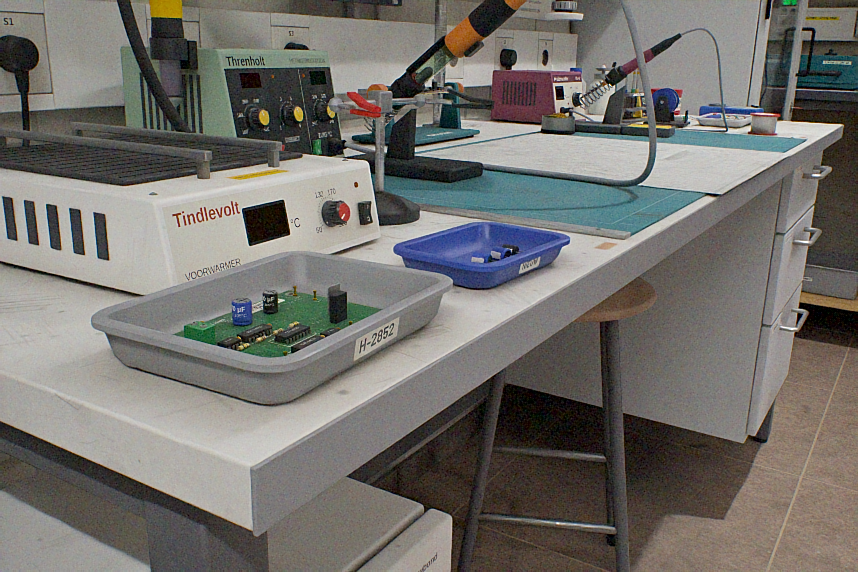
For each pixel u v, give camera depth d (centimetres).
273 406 33.8
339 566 62.6
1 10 83.6
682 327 167.0
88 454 34.5
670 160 111.5
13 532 65.9
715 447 202.4
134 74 92.1
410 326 41.5
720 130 154.4
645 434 208.4
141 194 46.0
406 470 179.2
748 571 154.0
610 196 83.4
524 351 48.2
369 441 35.2
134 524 67.4
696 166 106.2
